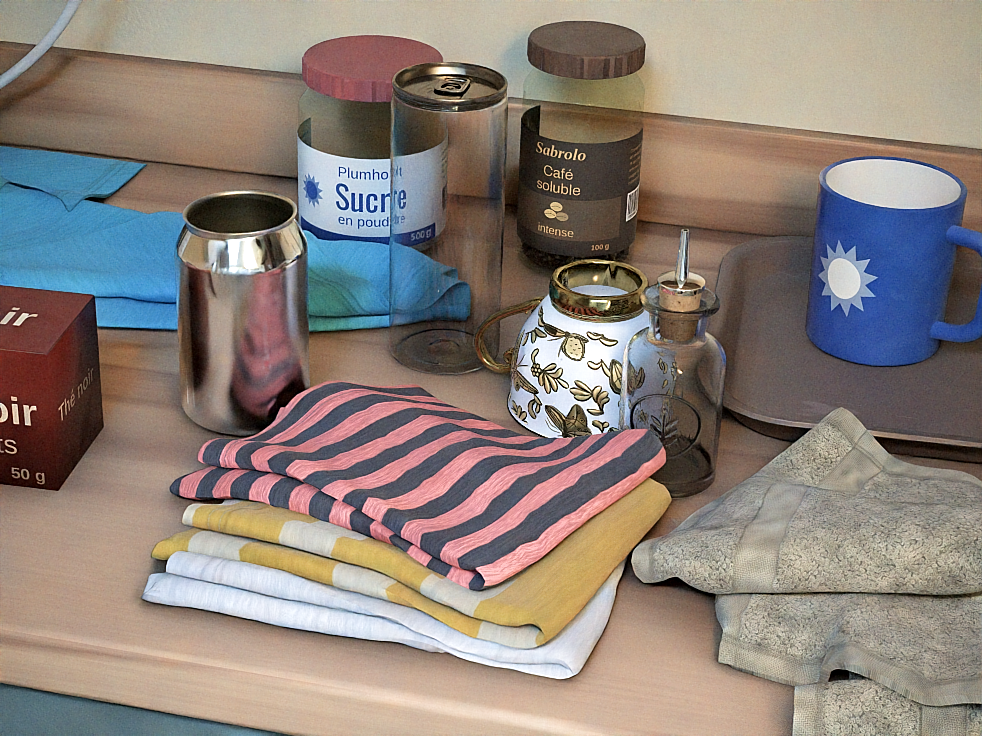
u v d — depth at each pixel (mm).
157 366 1068
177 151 1322
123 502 942
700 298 934
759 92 1225
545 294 1164
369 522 875
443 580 850
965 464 1000
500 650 827
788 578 839
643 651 847
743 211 1245
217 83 1293
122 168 1314
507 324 1127
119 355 1078
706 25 1214
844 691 792
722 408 1045
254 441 951
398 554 849
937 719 787
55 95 1325
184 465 975
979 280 1176
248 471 928
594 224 1162
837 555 834
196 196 1281
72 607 863
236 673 829
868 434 978
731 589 849
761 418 993
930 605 841
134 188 1290
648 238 1243
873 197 1116
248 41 1292
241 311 959
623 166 1154
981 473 992
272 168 1311
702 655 846
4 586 876
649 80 1238
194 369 983
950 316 1146
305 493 896
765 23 1205
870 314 1069
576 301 989
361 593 850
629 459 914
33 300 965
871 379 1072
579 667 825
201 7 1289
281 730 836
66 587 877
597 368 987
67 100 1325
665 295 928
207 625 854
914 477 968
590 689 822
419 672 829
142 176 1309
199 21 1293
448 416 983
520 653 824
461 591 839
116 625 852
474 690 819
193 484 935
